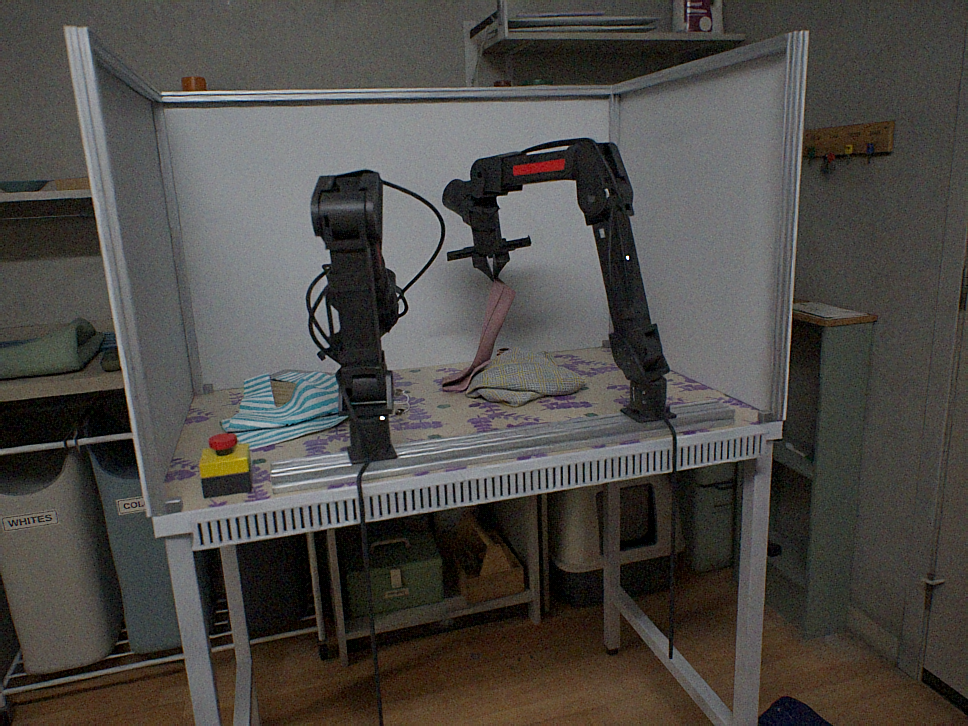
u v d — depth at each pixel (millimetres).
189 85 1967
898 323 1833
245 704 1612
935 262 1712
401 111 1616
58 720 1902
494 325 1540
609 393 1481
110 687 2020
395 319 1294
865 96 1854
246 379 1538
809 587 2037
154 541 1919
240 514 1018
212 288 1589
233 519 1018
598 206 1178
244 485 1078
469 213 1386
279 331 1649
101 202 913
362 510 1031
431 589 2151
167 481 1138
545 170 1254
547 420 1336
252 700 1782
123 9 1997
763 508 1322
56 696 1994
